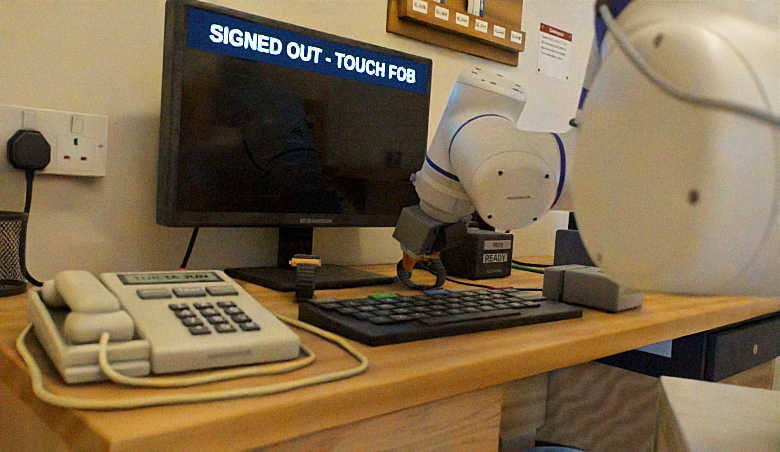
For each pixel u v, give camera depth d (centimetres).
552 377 171.7
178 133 89.6
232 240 112.8
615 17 43.1
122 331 53.0
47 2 90.3
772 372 135.3
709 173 32.2
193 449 44.2
